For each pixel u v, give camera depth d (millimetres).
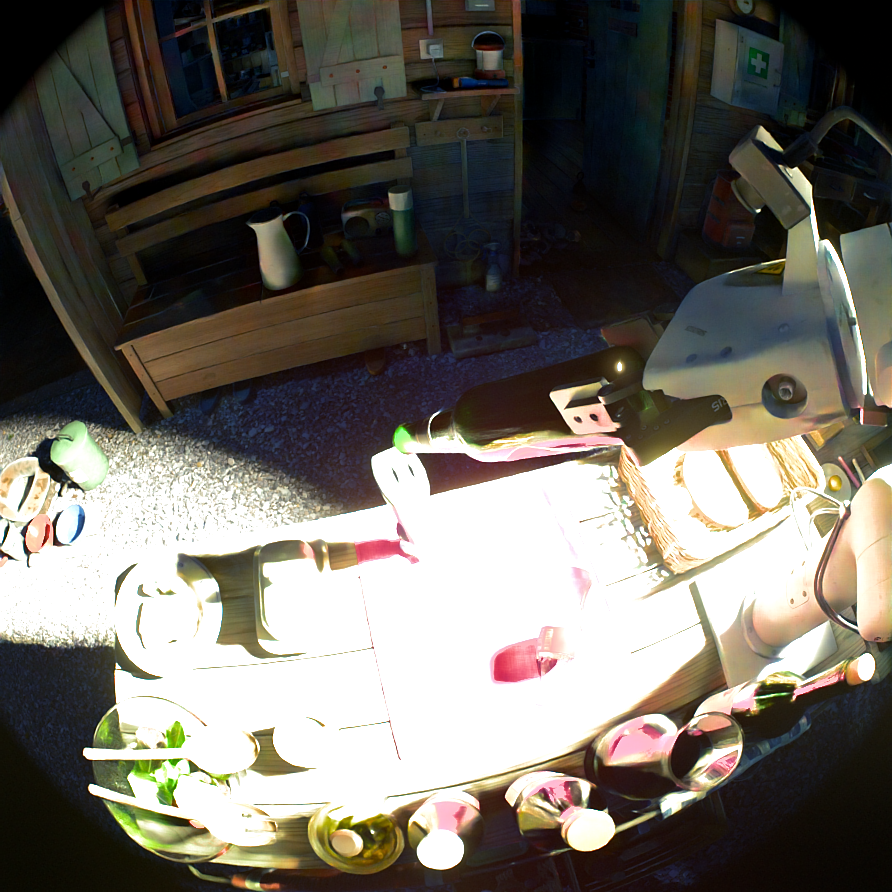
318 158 1560
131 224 1559
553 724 481
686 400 195
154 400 1762
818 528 619
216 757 376
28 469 1586
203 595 590
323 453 1711
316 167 1647
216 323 1597
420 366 1953
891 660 426
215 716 493
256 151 1524
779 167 124
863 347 125
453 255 2121
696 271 2181
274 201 1556
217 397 1878
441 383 1887
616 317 2038
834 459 690
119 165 1288
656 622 550
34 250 1069
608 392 235
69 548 1431
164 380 1712
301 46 1251
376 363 1926
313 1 1065
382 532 661
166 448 1752
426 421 408
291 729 422
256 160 1494
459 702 509
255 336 1689
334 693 521
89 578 1388
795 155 125
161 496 1623
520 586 600
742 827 756
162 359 1637
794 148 124
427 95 1352
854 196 1641
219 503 1589
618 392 229
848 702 912
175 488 1632
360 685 528
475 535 651
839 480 622
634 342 293
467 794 398
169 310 1580
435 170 1777
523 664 535
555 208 2743
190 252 1755
